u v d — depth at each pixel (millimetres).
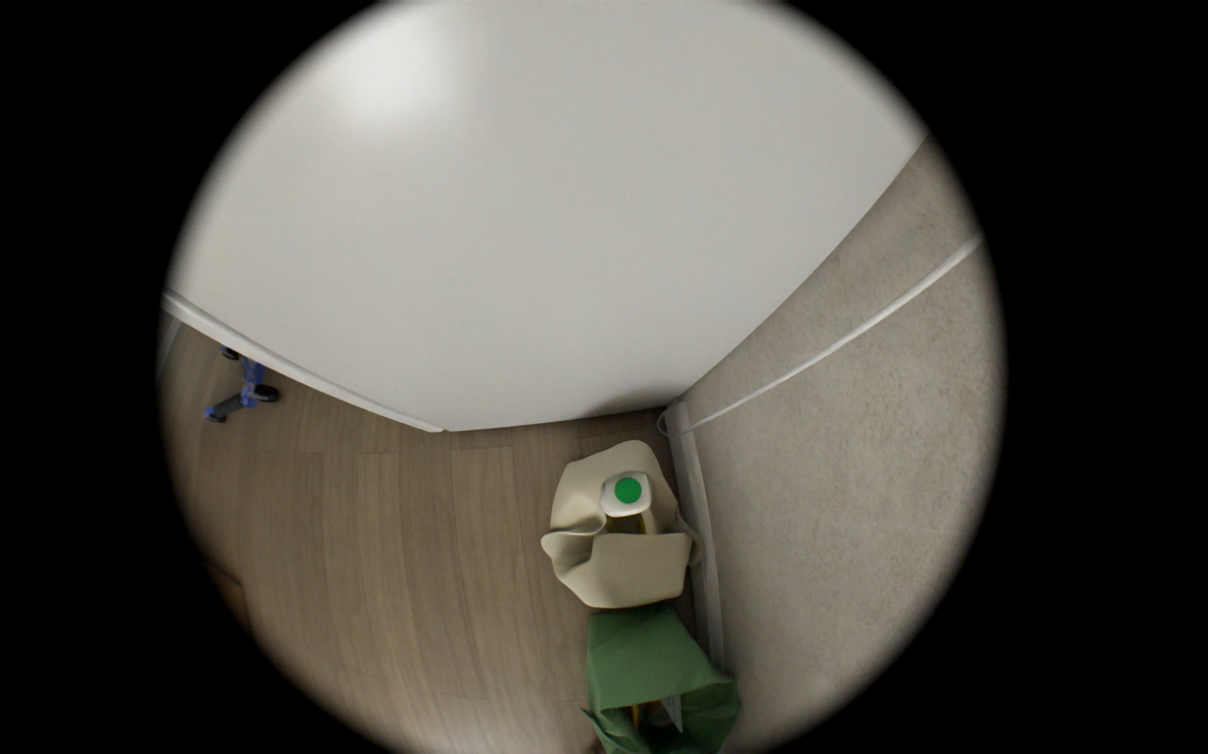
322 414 654
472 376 309
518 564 524
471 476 607
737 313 245
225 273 74
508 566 521
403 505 566
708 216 131
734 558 356
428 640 415
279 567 418
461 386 335
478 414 481
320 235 92
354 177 74
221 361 741
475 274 156
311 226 85
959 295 59
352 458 605
